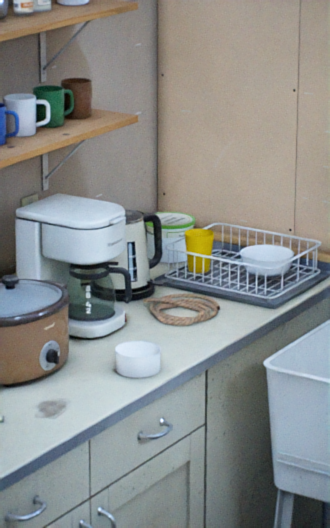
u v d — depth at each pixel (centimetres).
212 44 457.7
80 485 357.5
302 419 394.9
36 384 373.5
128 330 408.2
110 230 395.9
